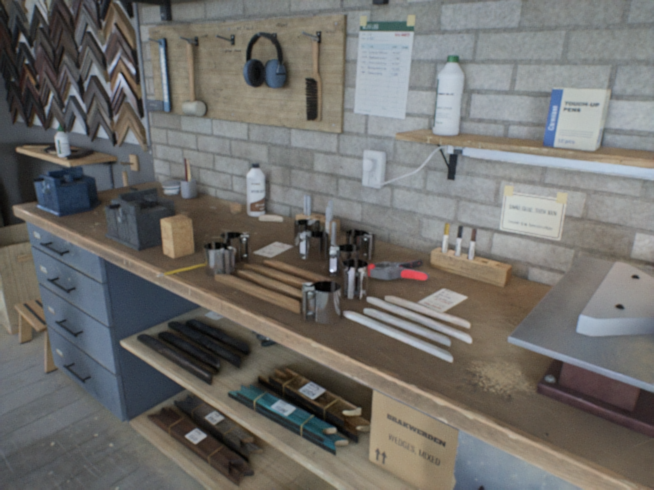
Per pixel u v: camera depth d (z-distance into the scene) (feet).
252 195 5.996
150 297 5.932
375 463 4.008
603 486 2.260
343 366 3.160
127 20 7.197
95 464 5.875
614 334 2.453
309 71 5.320
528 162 3.735
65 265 5.943
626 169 3.336
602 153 3.413
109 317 5.574
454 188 4.650
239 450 5.566
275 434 4.309
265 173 6.250
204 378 4.990
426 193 4.853
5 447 6.107
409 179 4.936
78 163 8.023
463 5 4.173
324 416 4.434
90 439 6.281
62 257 5.943
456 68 4.076
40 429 6.422
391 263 4.364
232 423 5.881
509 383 2.901
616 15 3.515
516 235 4.384
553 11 3.760
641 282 2.857
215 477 5.281
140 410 6.201
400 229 5.157
